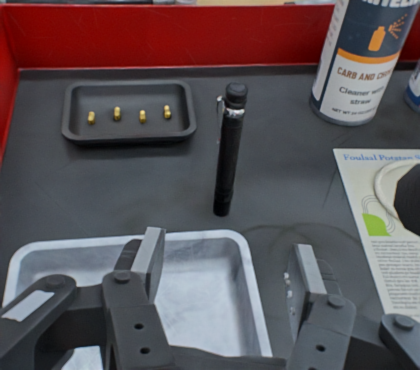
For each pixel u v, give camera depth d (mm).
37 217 382
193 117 446
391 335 139
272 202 407
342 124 476
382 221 400
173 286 345
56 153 429
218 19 495
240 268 337
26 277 329
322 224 394
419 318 344
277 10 496
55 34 486
